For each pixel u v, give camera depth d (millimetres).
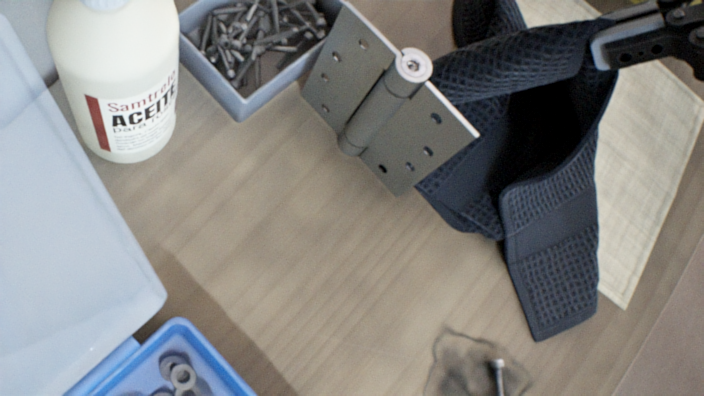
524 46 291
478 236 396
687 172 411
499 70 307
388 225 397
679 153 414
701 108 425
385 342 378
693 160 414
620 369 374
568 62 283
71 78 294
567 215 385
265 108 416
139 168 404
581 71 293
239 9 419
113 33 269
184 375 363
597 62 272
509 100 378
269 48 410
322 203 400
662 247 396
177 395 359
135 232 393
